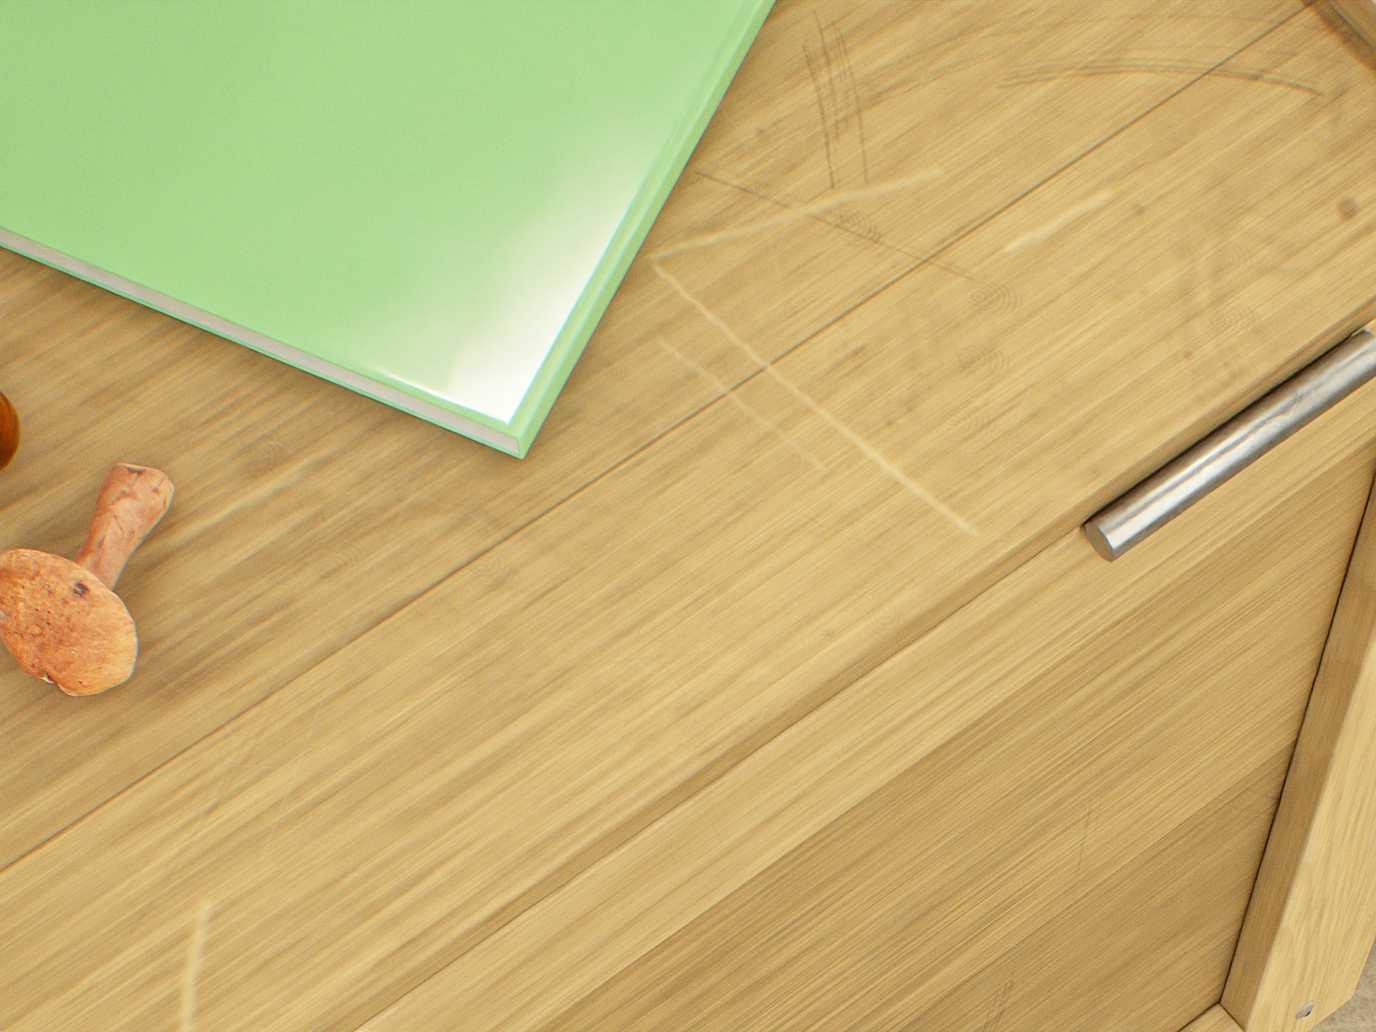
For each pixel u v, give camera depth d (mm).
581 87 899
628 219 886
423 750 844
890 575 867
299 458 870
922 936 1126
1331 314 900
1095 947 1271
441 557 862
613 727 849
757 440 879
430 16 904
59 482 864
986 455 881
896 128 913
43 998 816
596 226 885
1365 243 908
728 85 912
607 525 868
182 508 863
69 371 875
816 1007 1110
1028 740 1048
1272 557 1067
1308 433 948
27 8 899
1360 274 905
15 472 864
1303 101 923
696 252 897
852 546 869
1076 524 887
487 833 837
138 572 857
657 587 863
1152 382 890
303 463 870
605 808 841
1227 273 903
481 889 832
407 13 904
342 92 895
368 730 845
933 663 895
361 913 828
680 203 902
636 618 859
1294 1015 1484
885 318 893
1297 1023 1500
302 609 855
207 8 901
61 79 892
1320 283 903
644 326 889
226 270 875
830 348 889
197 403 874
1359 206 912
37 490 863
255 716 845
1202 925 1346
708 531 869
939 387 887
